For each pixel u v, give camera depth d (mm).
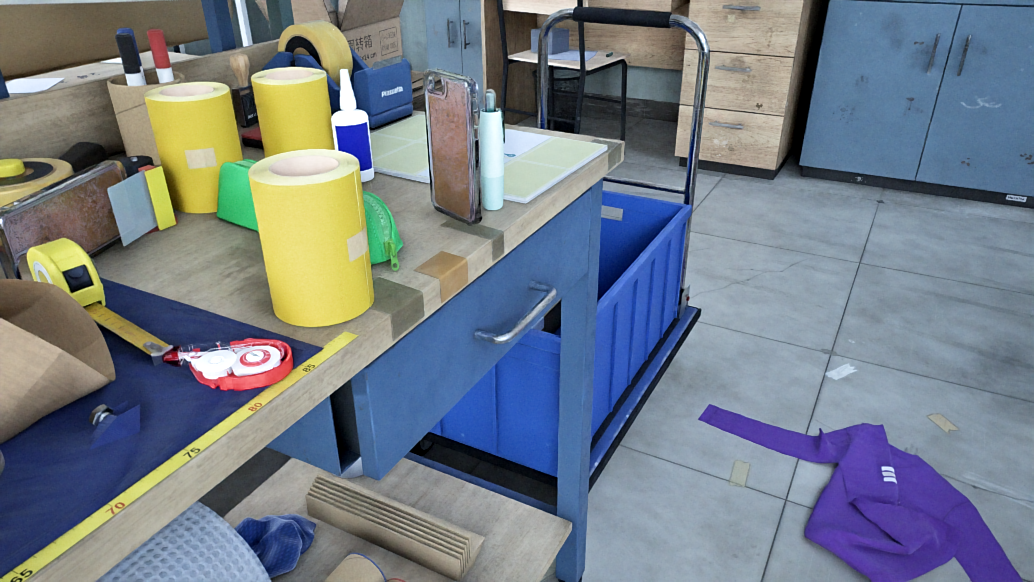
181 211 788
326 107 833
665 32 3572
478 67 3797
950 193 2945
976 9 2628
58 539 398
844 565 1384
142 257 693
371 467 664
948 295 2267
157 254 698
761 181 3130
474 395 1371
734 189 3053
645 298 1578
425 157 922
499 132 749
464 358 759
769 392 1844
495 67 3587
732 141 3096
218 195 763
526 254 837
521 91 3869
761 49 2898
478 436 1412
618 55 3193
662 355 1718
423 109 1782
